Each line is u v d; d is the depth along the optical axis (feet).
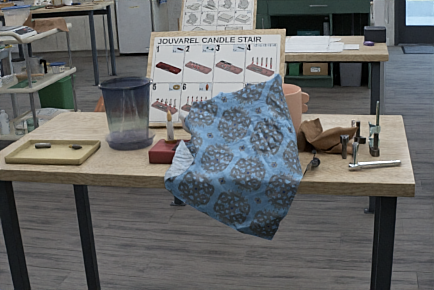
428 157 13.203
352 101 18.062
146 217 11.349
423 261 9.012
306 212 11.062
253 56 6.570
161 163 5.586
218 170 5.236
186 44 6.810
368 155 5.421
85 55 28.689
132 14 27.245
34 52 29.356
